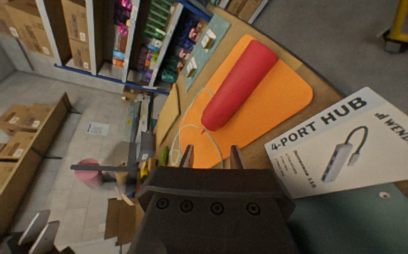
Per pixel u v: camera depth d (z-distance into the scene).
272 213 0.058
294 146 0.120
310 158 0.105
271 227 0.052
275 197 0.066
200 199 0.070
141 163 1.049
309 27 0.775
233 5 1.059
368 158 0.073
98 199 1.217
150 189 0.076
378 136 0.070
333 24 0.653
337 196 0.097
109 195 1.297
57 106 1.258
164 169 0.092
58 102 1.266
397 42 0.406
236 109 0.214
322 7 0.708
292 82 0.150
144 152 0.738
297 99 0.143
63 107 1.388
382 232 0.072
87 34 1.026
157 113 1.661
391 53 0.454
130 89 1.850
